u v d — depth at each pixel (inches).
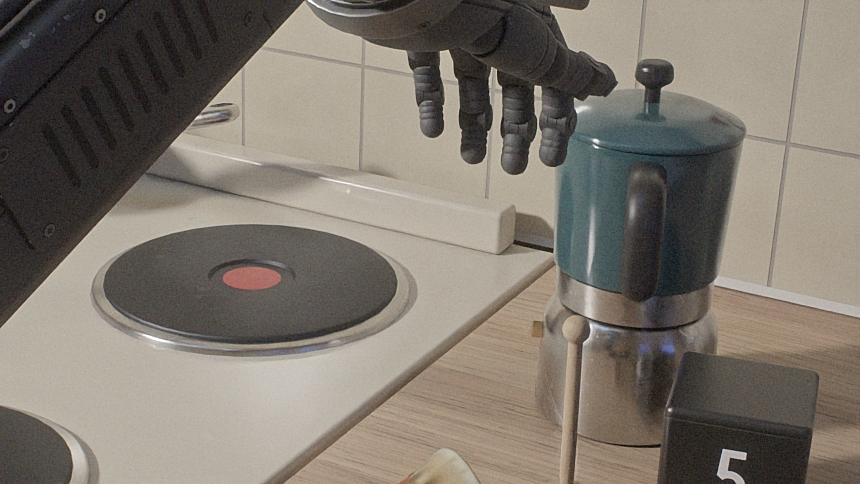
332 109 42.83
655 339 30.26
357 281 37.21
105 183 15.81
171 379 32.68
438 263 39.31
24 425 29.91
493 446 30.72
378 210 41.19
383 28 19.65
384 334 35.21
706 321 31.04
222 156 43.12
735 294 38.45
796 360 35.03
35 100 14.52
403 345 34.71
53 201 15.27
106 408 31.36
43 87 14.58
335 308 35.68
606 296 30.13
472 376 33.58
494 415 31.95
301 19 42.38
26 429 29.77
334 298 36.21
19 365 32.99
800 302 37.96
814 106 36.39
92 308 35.87
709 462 27.00
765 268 38.25
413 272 38.69
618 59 38.35
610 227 29.44
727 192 29.74
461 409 32.13
